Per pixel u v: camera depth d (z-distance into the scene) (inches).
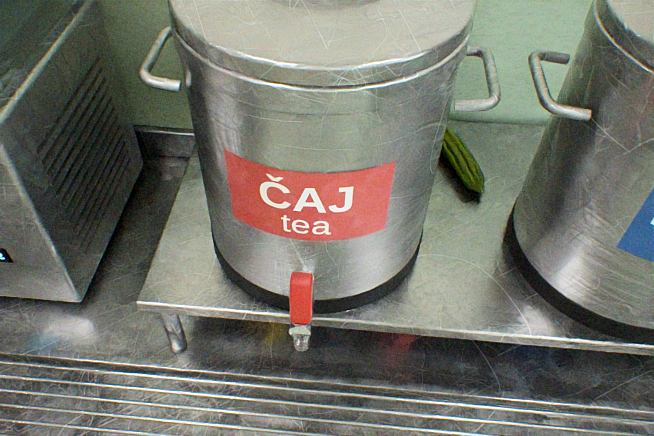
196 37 18.19
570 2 32.49
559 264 26.10
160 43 23.83
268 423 29.22
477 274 29.04
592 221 23.48
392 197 22.46
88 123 32.14
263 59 17.26
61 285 31.93
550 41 34.35
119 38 36.81
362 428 29.15
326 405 29.15
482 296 28.13
